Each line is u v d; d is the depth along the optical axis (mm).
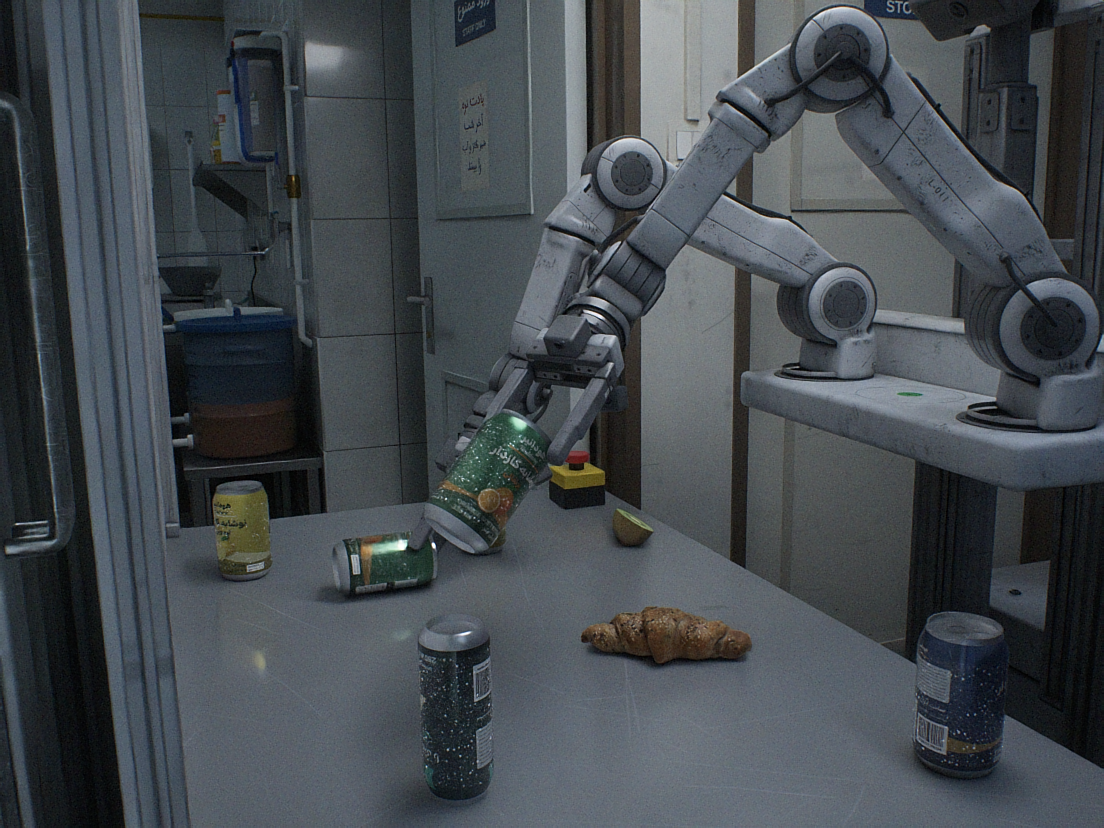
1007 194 942
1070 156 1971
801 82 927
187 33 4781
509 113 1860
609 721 858
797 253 1282
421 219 2331
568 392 1758
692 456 1722
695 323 1682
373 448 2686
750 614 1093
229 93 3365
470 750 723
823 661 970
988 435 953
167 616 410
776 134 958
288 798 745
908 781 753
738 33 1622
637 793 746
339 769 786
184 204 4898
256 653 1010
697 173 967
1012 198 941
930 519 1396
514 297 1918
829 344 1340
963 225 950
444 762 722
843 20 917
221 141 3395
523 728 848
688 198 972
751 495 1876
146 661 413
